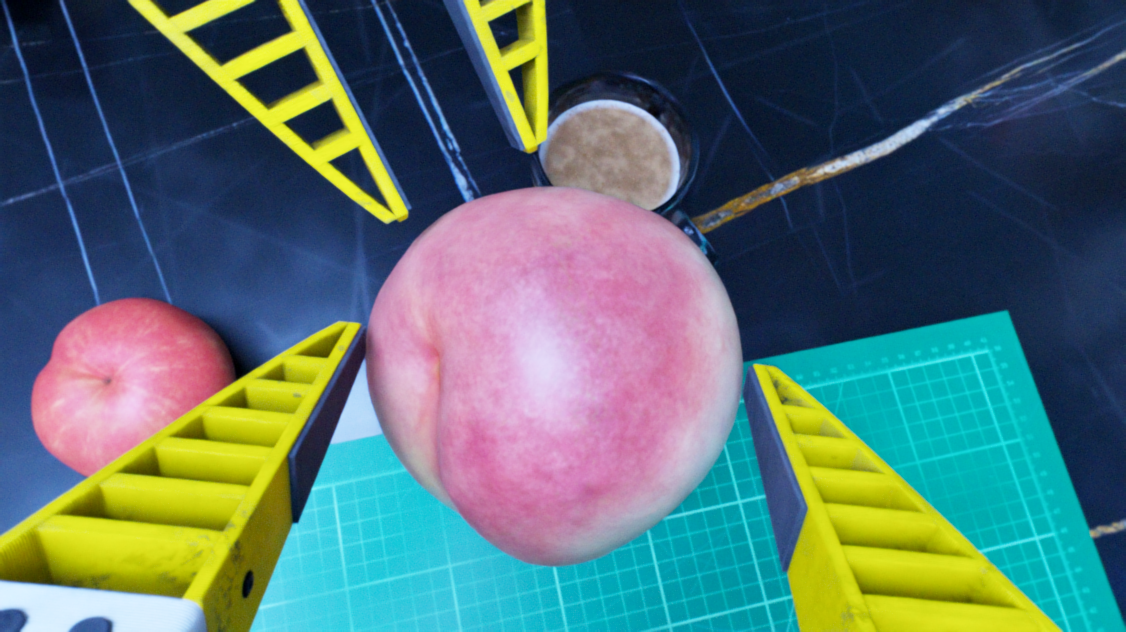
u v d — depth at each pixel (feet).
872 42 1.690
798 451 0.461
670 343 0.491
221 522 0.385
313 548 1.316
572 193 0.552
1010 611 0.361
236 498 0.378
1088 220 1.609
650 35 1.653
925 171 1.612
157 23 0.430
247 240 1.464
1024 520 1.419
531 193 0.553
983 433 1.458
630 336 0.480
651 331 0.486
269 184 1.498
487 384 0.480
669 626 1.324
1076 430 1.483
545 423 0.470
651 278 0.503
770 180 1.580
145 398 1.139
